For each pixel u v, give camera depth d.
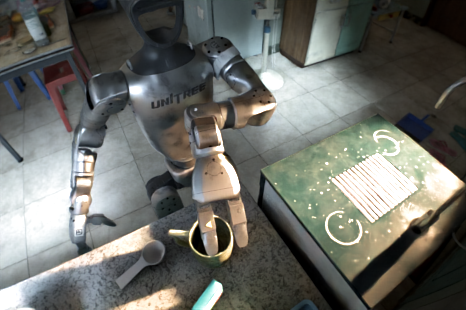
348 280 0.450
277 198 0.598
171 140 0.660
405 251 0.479
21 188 1.661
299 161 0.631
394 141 0.671
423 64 2.665
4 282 1.246
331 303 0.556
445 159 1.787
